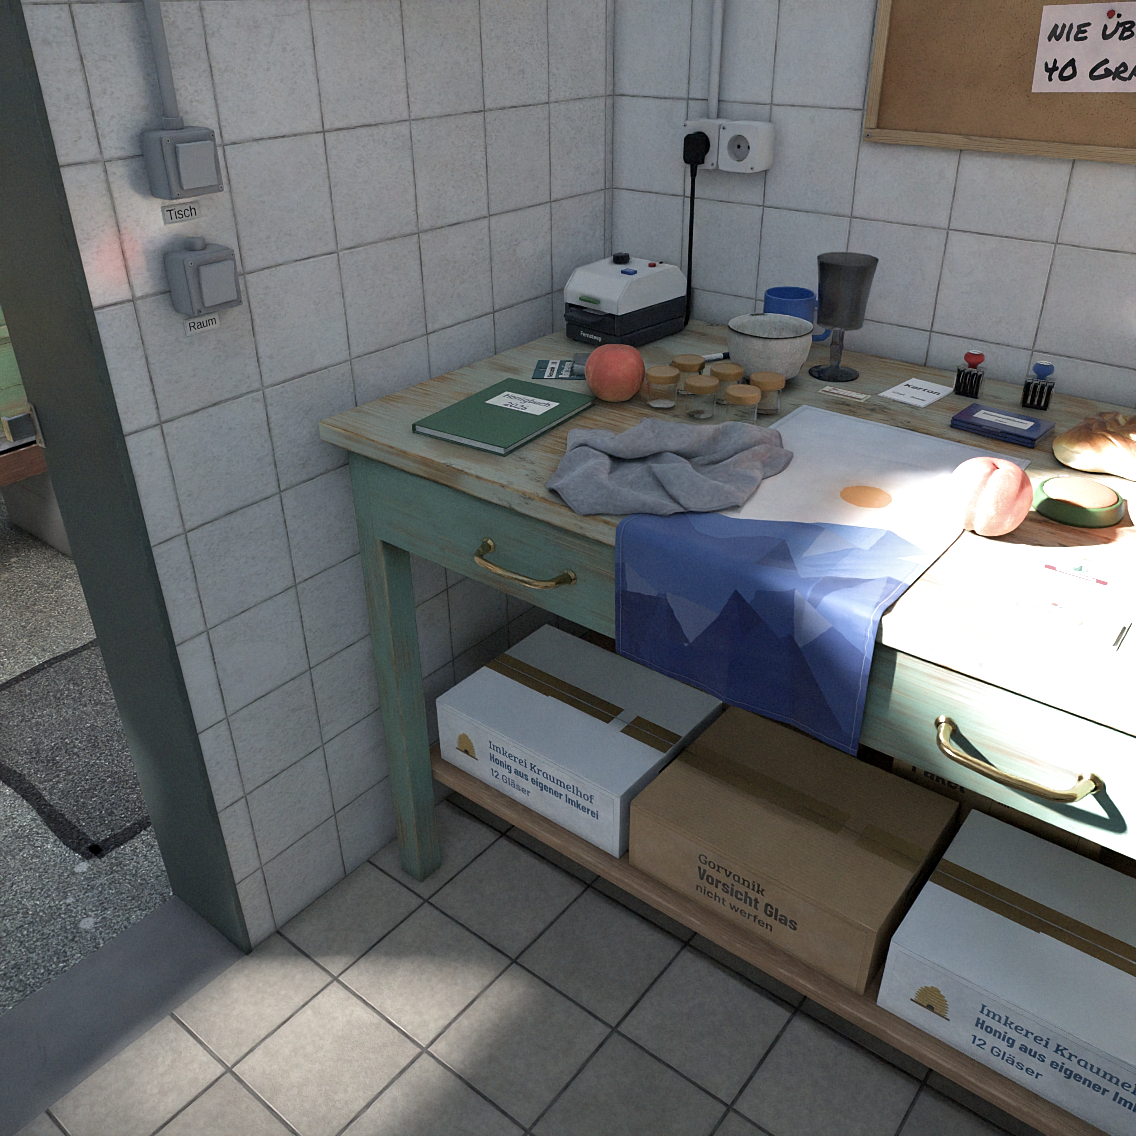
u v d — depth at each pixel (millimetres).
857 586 956
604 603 1150
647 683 1666
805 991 1306
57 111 1008
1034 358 1427
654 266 1593
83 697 2214
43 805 1916
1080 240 1329
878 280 1524
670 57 1590
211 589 1343
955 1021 1198
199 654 1360
